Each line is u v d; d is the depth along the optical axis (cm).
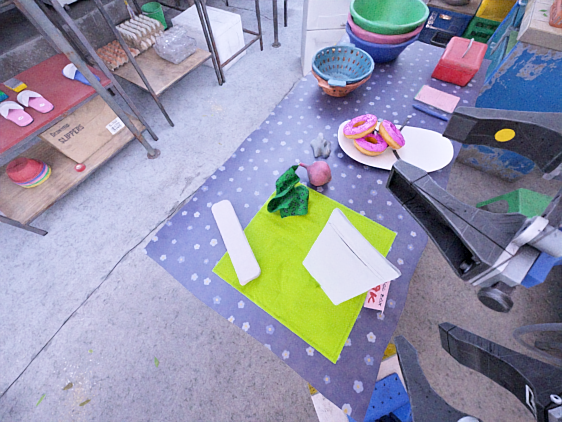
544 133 15.3
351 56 83.7
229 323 117.3
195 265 55.7
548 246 10.1
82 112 137.0
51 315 120.8
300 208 59.2
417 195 15.9
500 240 11.2
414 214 15.5
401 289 52.1
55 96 125.8
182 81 214.4
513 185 152.8
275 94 202.6
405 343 18.7
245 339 113.7
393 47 83.7
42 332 117.1
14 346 114.4
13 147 111.5
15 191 139.7
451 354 19.1
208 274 54.6
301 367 45.5
